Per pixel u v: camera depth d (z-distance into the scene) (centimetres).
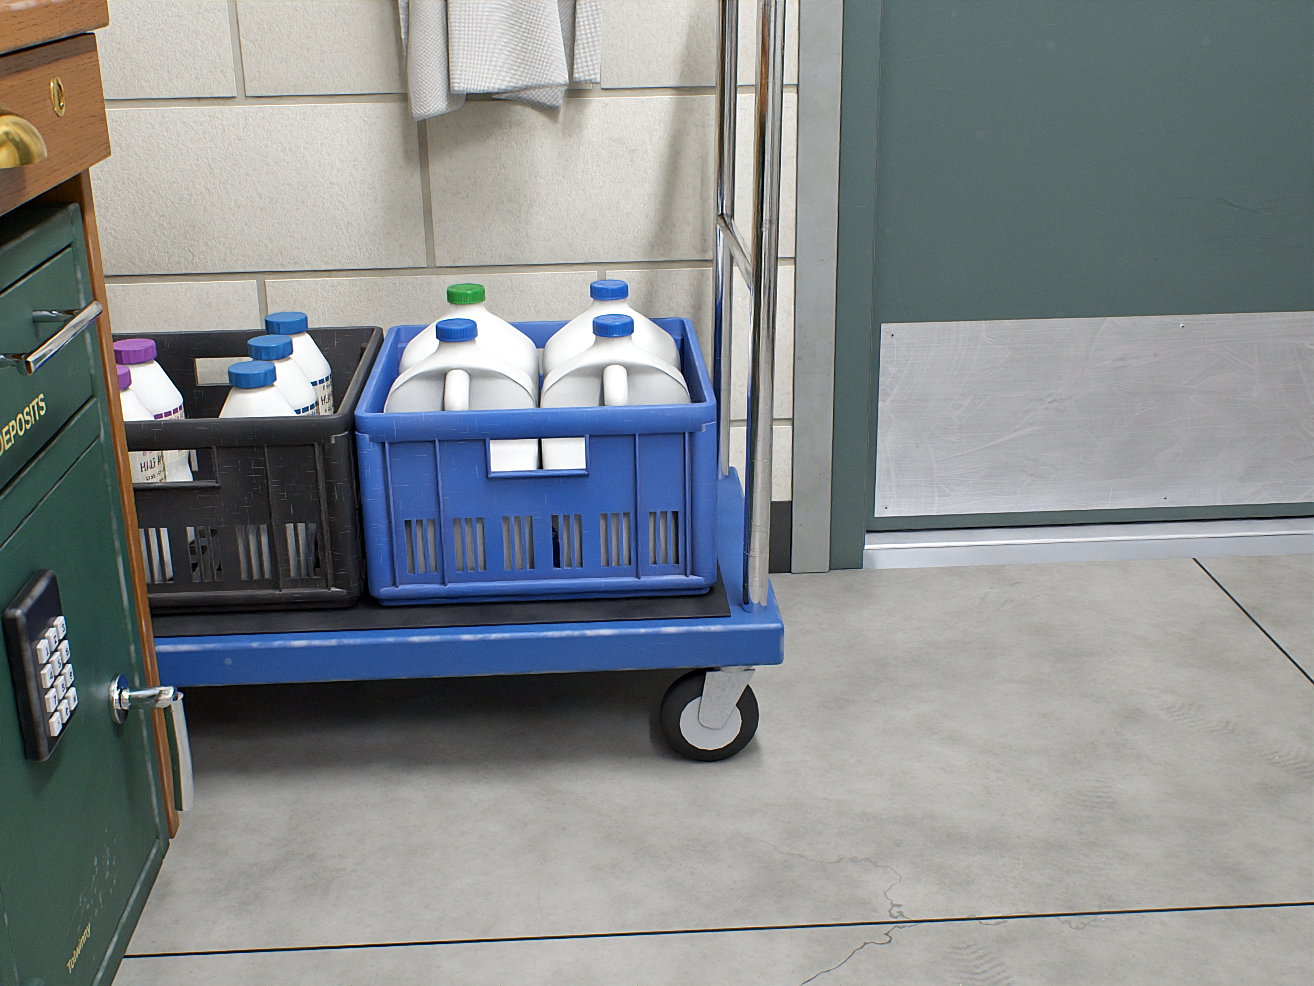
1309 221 202.4
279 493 150.7
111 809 129.5
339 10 177.7
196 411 181.2
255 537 154.5
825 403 195.9
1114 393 209.0
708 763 159.1
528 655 150.7
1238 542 211.1
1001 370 207.1
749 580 152.4
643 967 128.8
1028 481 212.7
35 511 113.9
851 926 133.5
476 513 152.4
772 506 200.6
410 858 144.1
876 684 174.6
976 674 176.4
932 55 192.9
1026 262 202.4
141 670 138.7
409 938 132.9
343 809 152.2
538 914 135.8
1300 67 195.6
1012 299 204.0
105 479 131.3
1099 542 211.9
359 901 138.0
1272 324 206.8
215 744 164.4
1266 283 205.0
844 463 199.6
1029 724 165.6
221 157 182.6
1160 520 217.4
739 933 132.8
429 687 175.7
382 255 187.5
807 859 142.9
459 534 154.4
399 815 151.0
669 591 156.2
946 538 212.5
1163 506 215.0
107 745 129.0
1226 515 216.0
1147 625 187.5
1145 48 193.9
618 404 151.4
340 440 148.6
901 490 212.2
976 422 209.4
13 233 113.4
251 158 182.8
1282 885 137.9
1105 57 194.0
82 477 124.8
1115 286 204.1
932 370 206.6
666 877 140.6
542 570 154.8
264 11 177.4
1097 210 200.5
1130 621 188.7
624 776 157.0
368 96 181.4
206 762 161.0
